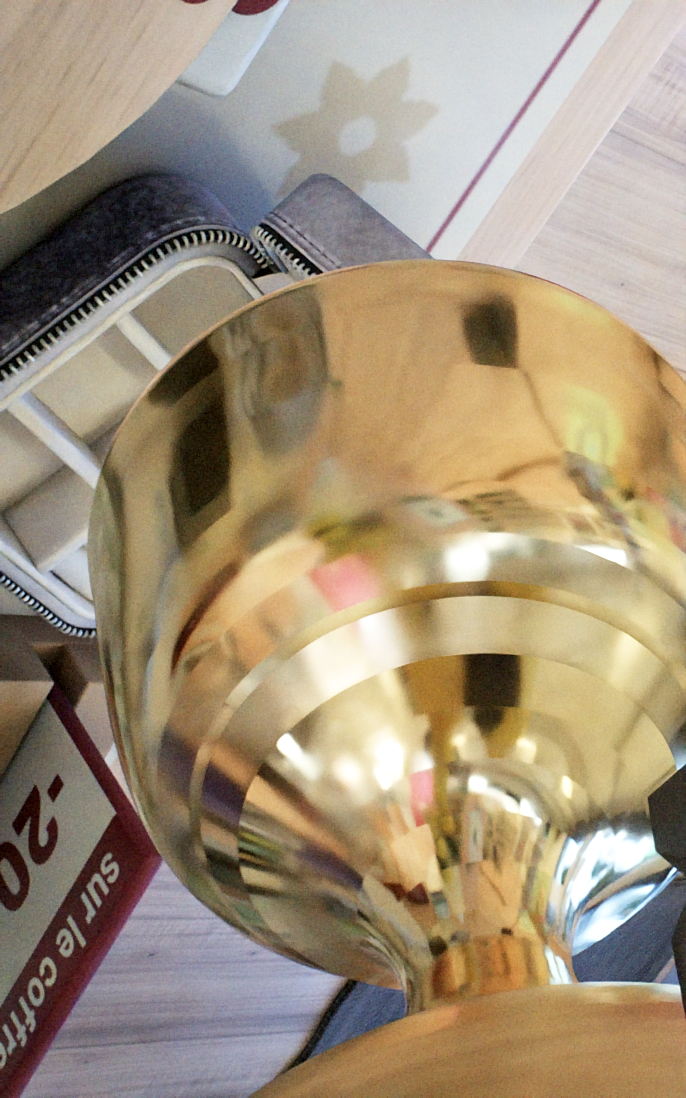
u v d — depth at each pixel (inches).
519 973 3.95
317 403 4.62
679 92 70.57
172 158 19.84
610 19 22.09
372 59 20.52
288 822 4.37
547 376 4.76
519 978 3.93
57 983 21.52
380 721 4.28
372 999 97.25
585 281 73.93
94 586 5.05
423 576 4.33
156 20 16.55
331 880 4.36
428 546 4.35
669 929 111.46
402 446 4.48
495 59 21.48
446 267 5.00
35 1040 21.70
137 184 19.42
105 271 18.91
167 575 4.54
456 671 4.30
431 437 4.50
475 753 4.29
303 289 4.95
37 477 20.87
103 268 18.93
